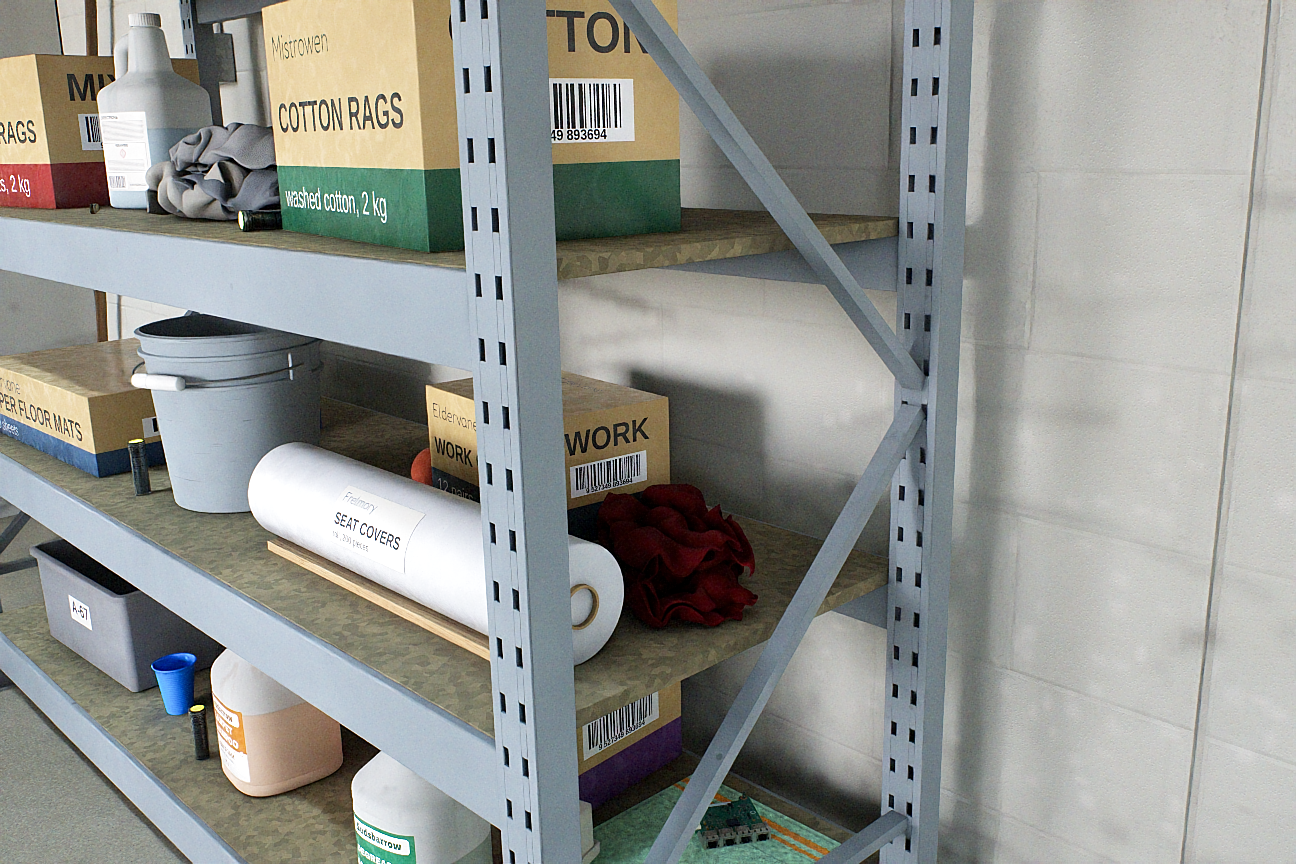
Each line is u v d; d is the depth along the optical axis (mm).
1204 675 1302
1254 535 1224
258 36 2543
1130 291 1270
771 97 1571
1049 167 1309
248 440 1633
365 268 1017
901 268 1300
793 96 1544
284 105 1266
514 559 933
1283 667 1227
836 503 1623
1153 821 1368
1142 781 1368
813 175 1546
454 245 1049
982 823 1547
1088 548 1362
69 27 3322
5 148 1961
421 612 1271
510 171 852
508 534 932
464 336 928
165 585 1526
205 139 1498
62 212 1799
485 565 965
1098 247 1286
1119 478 1319
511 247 864
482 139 860
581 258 988
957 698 1538
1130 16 1214
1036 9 1285
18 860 1811
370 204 1122
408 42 1002
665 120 1157
